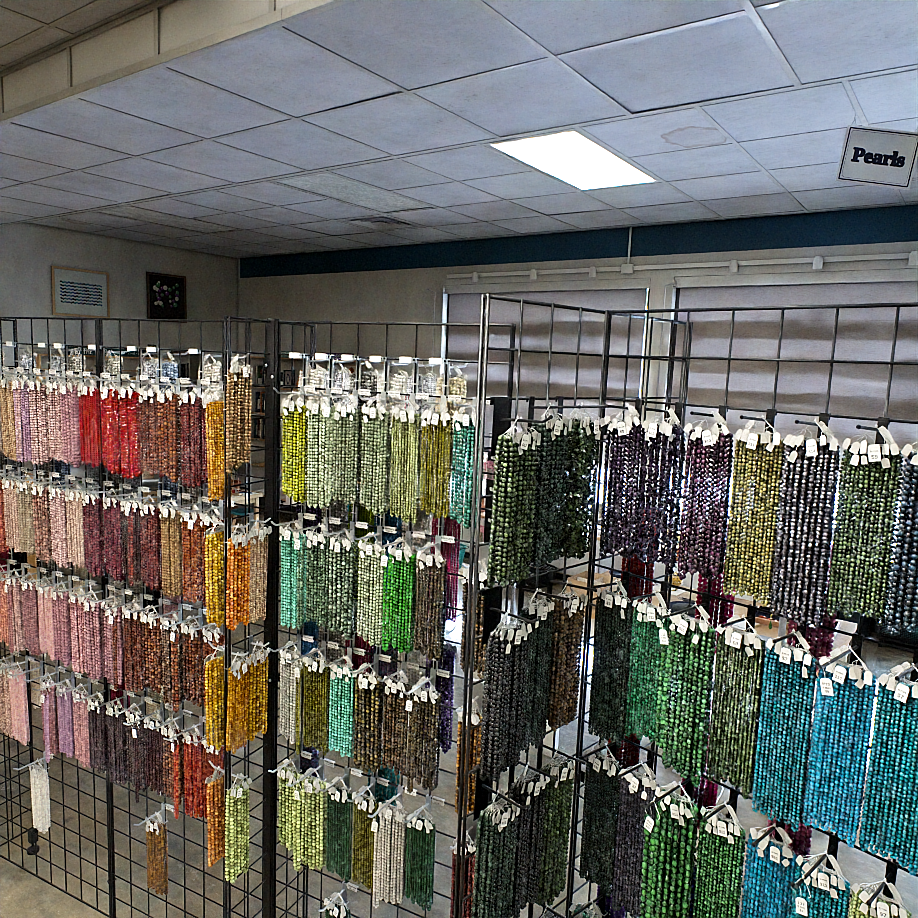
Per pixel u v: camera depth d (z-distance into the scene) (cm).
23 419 213.5
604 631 127.2
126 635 201.8
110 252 792.9
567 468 119.5
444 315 744.7
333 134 327.0
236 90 278.5
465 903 161.0
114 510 199.2
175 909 240.7
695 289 594.9
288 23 219.8
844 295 531.9
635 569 129.6
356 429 159.7
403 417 153.8
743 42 220.6
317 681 172.8
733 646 109.8
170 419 184.9
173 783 198.9
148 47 259.2
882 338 519.8
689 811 115.2
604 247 632.9
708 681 114.2
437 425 150.7
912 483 91.6
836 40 216.1
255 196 559.6
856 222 519.1
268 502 177.1
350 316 817.7
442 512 153.4
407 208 583.8
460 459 149.1
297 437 167.9
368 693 164.9
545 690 122.2
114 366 203.5
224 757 190.9
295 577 172.1
